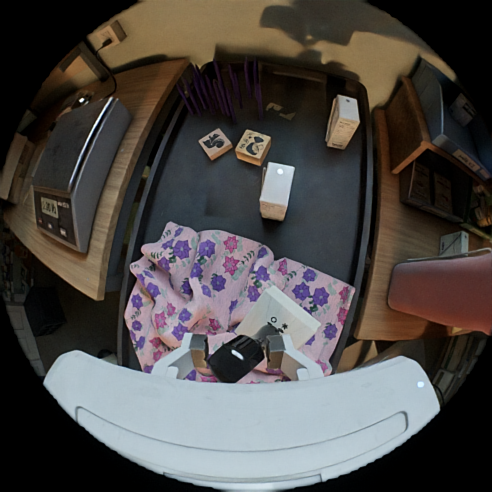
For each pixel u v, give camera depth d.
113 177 0.426
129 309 0.368
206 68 0.458
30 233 0.443
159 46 0.432
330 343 0.344
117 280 0.466
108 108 0.355
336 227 0.391
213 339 0.329
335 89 0.441
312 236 0.392
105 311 1.250
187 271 0.367
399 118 0.421
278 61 0.486
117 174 0.426
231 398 0.071
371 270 0.468
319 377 0.090
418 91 0.310
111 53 0.406
